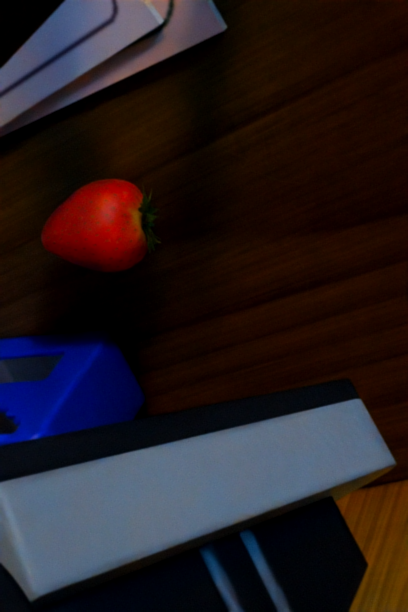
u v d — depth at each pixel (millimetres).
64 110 271
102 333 313
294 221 266
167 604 53
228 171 264
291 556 62
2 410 299
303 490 60
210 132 259
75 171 283
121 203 263
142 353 317
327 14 229
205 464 54
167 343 310
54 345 318
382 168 247
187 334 305
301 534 64
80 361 304
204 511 52
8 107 272
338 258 268
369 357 284
